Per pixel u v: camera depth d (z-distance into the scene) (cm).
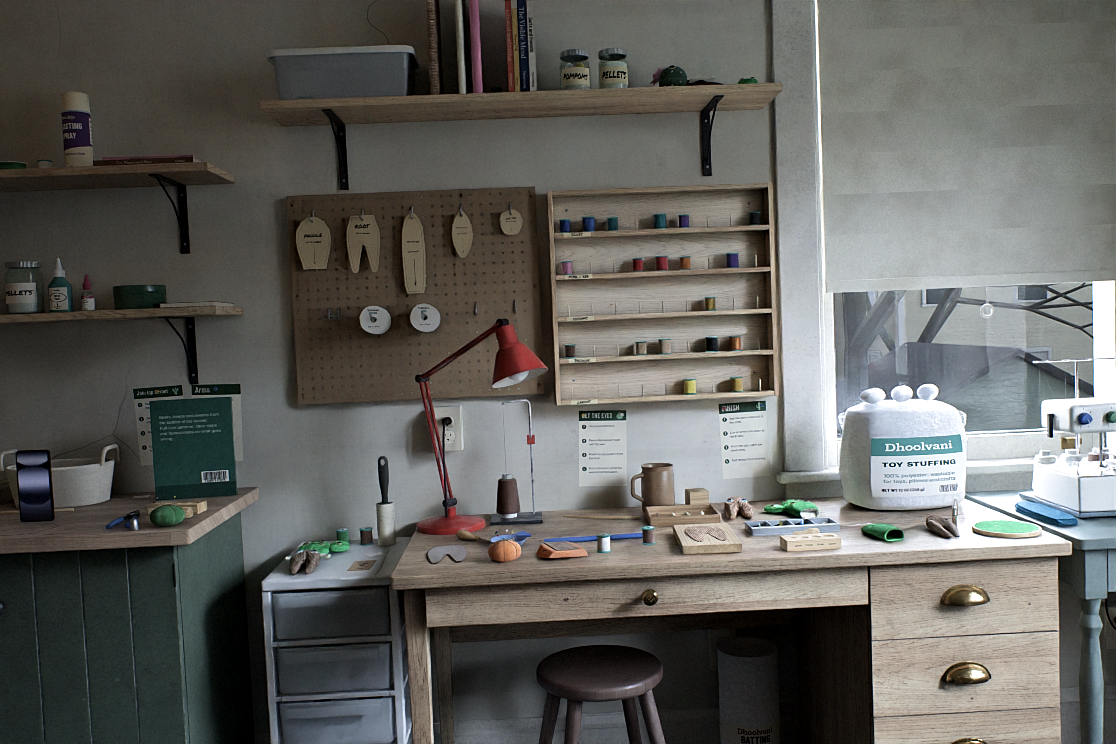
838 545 201.5
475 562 202.8
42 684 205.5
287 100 229.0
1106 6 255.9
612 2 251.3
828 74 254.2
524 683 259.9
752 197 254.5
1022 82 256.1
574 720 211.8
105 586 204.9
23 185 239.1
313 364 251.1
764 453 258.8
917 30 254.5
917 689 201.0
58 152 248.4
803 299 255.2
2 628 204.6
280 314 252.5
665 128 253.4
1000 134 256.5
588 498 257.9
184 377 252.5
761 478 259.2
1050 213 258.0
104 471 236.9
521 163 252.6
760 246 255.2
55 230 249.4
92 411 252.2
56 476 230.7
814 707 243.7
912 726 201.4
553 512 252.2
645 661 224.9
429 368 252.2
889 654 200.4
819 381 256.5
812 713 245.8
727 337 256.2
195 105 249.0
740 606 198.8
